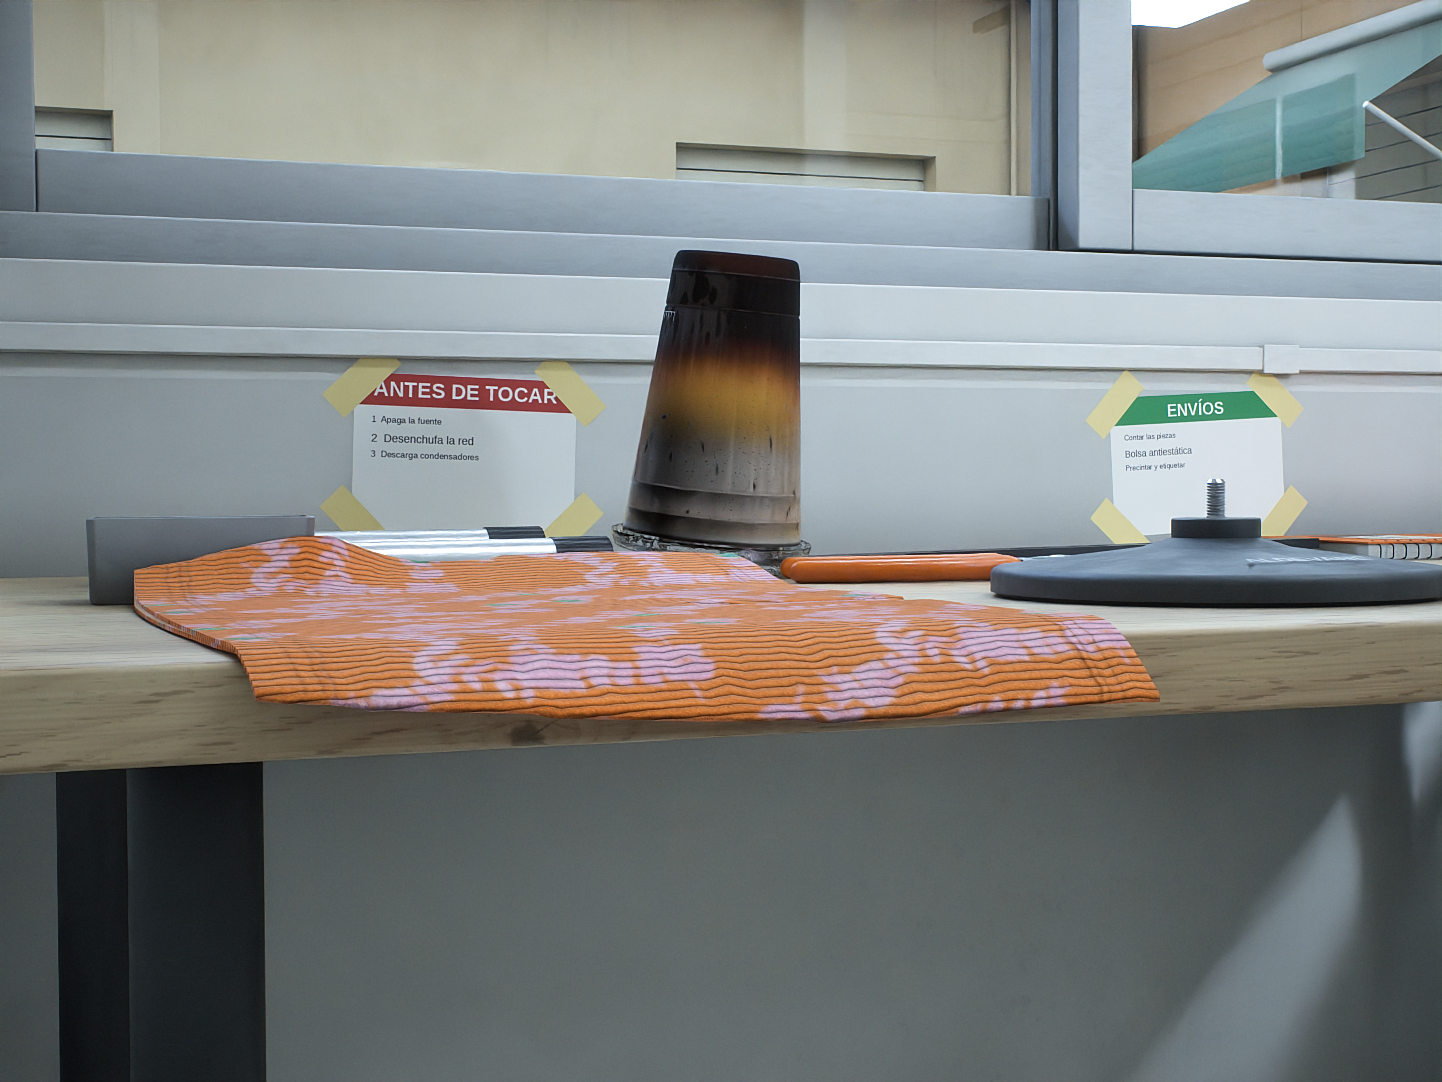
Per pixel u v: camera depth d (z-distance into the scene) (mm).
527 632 601
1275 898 1393
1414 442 1423
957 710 603
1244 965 1386
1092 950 1345
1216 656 669
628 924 1235
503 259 1239
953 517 1303
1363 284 1453
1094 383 1335
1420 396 1424
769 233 1345
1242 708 674
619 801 1231
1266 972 1392
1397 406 1417
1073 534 1333
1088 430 1335
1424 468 1426
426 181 1266
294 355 1155
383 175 1257
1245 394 1374
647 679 581
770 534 1039
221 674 560
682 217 1324
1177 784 1364
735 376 1028
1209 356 1358
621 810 1231
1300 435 1391
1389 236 1472
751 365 1030
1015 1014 1327
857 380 1278
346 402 1167
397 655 569
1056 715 649
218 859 611
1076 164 1386
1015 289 1315
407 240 1219
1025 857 1327
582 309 1215
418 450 1183
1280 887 1394
